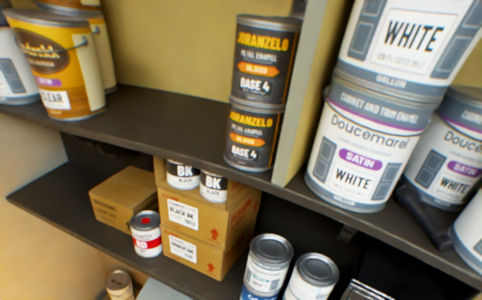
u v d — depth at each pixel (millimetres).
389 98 314
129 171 1057
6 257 1283
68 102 602
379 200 453
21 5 852
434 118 452
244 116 432
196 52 707
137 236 895
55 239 1539
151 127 621
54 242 1541
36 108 693
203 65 727
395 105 319
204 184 694
